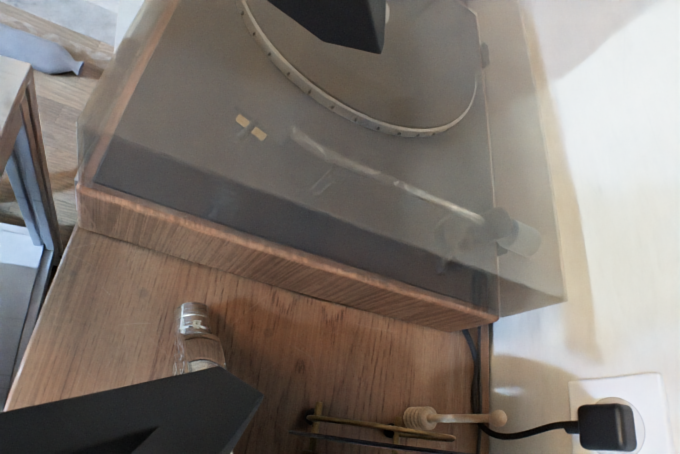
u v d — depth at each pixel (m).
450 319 0.379
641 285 0.347
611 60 0.445
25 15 1.081
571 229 0.432
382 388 0.379
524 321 0.449
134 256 0.317
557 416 0.376
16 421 0.050
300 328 0.363
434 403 0.399
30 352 0.262
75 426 0.053
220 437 0.059
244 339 0.336
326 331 0.373
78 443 0.050
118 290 0.303
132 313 0.302
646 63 0.404
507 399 0.433
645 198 0.367
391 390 0.383
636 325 0.340
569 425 0.336
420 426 0.360
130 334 0.297
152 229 0.277
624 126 0.408
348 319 0.388
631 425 0.300
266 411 0.323
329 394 0.353
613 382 0.333
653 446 0.289
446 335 0.436
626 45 0.432
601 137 0.430
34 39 1.004
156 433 0.056
